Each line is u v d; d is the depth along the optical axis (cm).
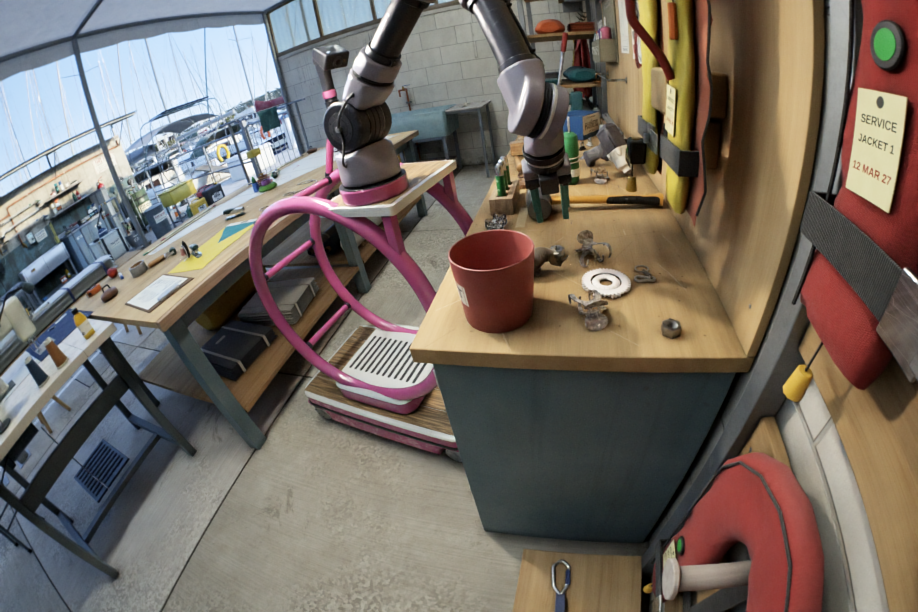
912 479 12.7
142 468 143.6
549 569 88.9
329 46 100.6
